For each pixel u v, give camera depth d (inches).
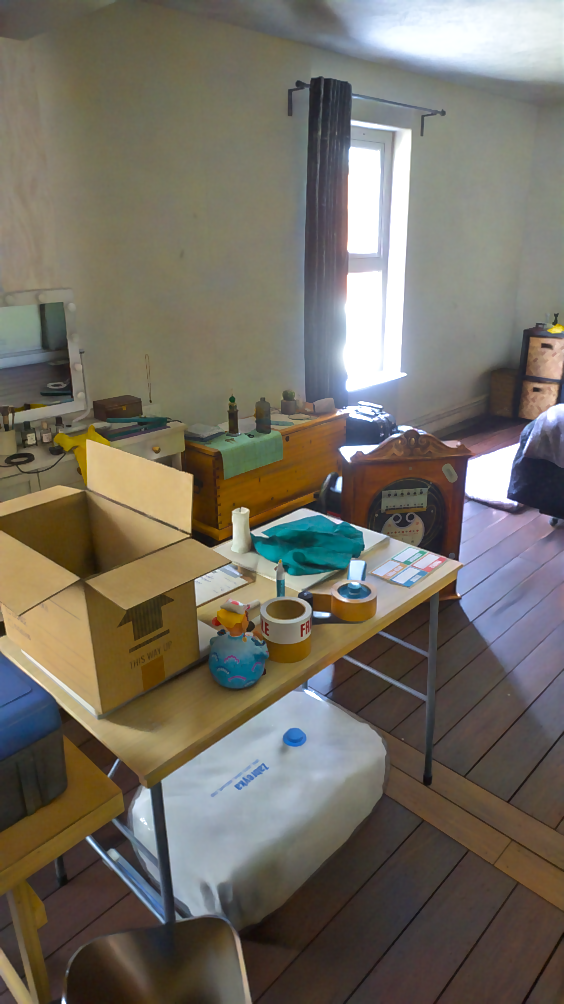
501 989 57.12
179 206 126.18
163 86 117.67
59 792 40.37
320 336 156.88
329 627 57.23
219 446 129.50
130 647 44.82
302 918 63.33
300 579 64.23
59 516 53.79
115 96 111.90
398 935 61.65
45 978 41.39
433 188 182.36
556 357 211.81
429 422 211.22
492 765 81.05
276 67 134.23
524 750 83.29
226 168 131.69
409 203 176.42
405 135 170.97
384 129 168.39
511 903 64.39
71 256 113.41
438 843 70.82
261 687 49.81
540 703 91.50
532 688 94.49
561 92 191.09
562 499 138.49
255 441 133.29
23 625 49.80
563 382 212.11
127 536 52.29
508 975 58.19
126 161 116.23
